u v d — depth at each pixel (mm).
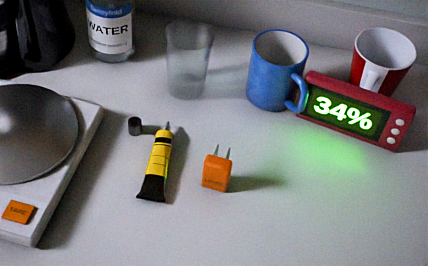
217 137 878
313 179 844
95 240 755
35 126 816
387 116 841
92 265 733
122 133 868
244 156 860
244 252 762
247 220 792
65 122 825
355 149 886
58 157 787
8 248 738
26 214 733
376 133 872
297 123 909
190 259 749
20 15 861
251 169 846
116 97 911
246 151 866
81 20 1016
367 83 863
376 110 841
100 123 876
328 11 973
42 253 737
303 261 761
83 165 826
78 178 812
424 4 953
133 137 865
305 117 906
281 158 863
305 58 860
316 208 814
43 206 747
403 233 800
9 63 918
